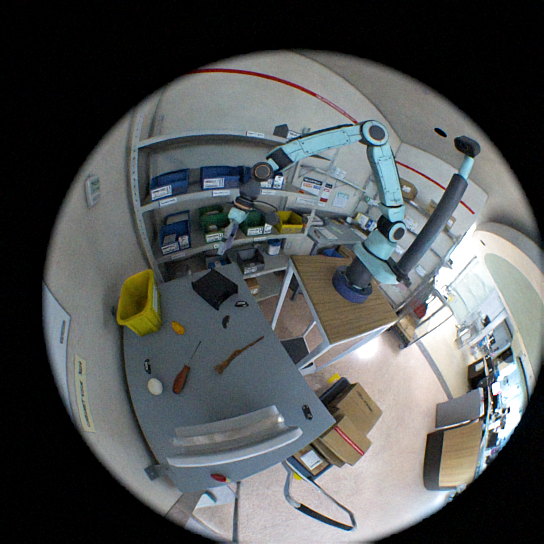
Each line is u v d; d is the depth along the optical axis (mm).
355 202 1819
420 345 2091
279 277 2111
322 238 1282
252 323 394
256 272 1266
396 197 256
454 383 1685
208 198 864
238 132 331
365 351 1712
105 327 154
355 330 442
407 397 1378
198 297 388
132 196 274
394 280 389
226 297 403
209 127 366
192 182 672
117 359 170
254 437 145
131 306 239
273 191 733
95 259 118
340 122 646
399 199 258
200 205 868
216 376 279
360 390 1012
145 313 211
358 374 1486
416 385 1526
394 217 304
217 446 117
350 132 143
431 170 879
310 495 488
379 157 179
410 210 1516
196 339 315
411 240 1709
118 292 252
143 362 217
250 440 138
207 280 386
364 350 1718
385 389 1417
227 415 232
